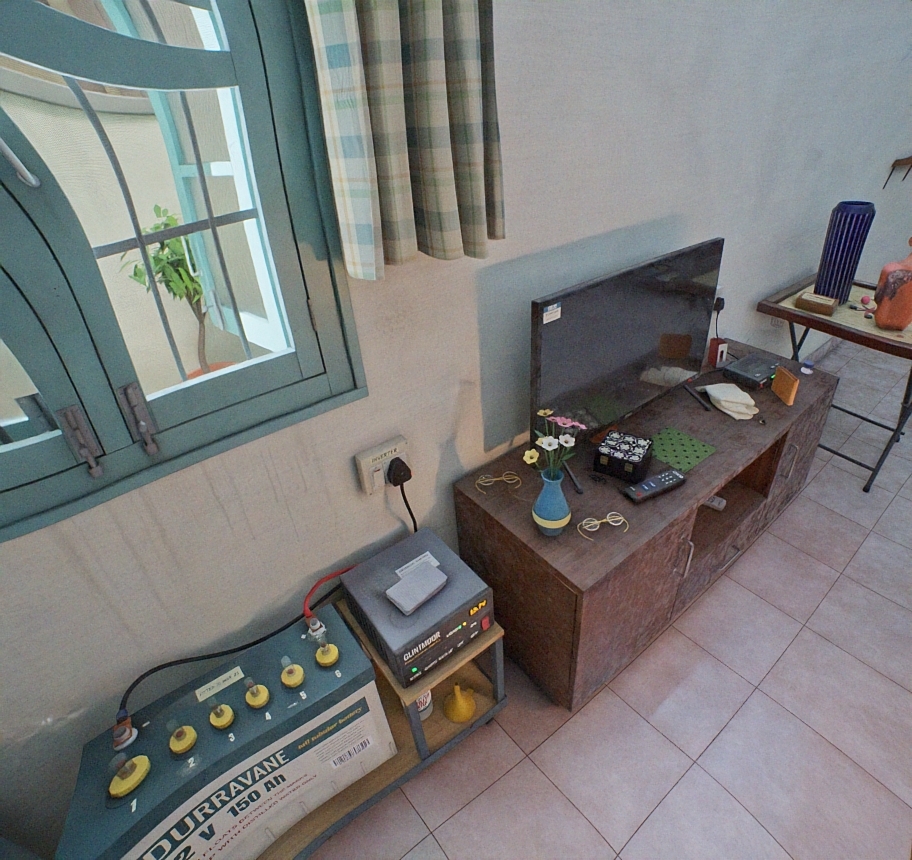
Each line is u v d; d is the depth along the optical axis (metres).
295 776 0.995
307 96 0.774
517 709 1.385
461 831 1.124
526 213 1.158
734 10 1.319
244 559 1.053
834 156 2.084
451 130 0.866
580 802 1.164
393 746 1.179
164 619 0.982
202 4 0.704
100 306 0.719
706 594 1.664
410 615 1.058
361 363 1.035
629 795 1.168
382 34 0.687
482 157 0.875
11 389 0.702
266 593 1.122
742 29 1.371
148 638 0.973
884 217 2.837
